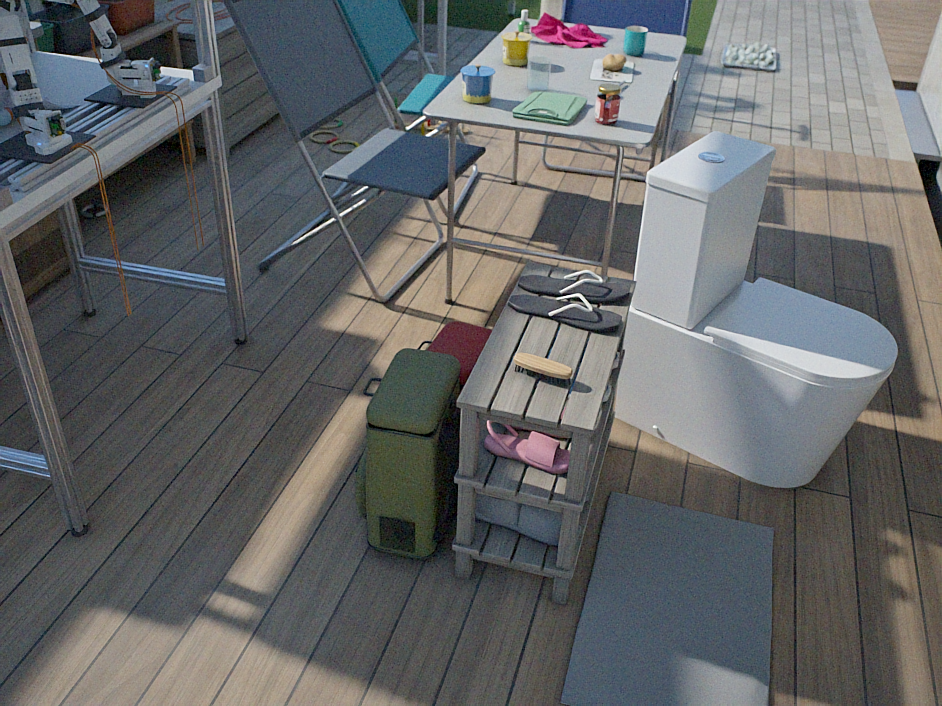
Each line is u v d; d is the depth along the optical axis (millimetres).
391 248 3495
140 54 3979
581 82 3038
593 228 3694
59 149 1907
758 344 2247
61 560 2155
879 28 6451
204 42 2378
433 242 3548
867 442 2620
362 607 2070
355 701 1870
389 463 2035
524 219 3741
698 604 2102
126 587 2095
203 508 2312
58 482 2124
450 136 2825
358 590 2110
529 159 4267
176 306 3100
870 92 5257
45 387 1981
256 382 2760
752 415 2338
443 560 2195
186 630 2002
